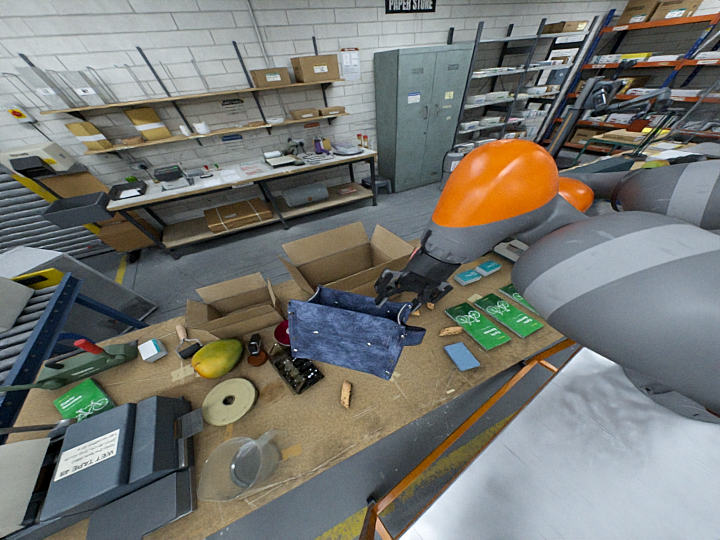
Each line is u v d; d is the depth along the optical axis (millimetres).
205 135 2298
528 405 669
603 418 633
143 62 1966
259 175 2392
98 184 2289
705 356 140
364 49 2515
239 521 1069
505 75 3416
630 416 632
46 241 2556
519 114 3676
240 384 730
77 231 2607
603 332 166
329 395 713
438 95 2757
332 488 1130
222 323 789
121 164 2385
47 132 2030
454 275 1064
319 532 1026
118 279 2480
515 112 3707
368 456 1212
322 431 644
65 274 1297
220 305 937
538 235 335
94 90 1830
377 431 635
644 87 3550
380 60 2522
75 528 536
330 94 2689
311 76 2309
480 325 844
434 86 2658
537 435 615
